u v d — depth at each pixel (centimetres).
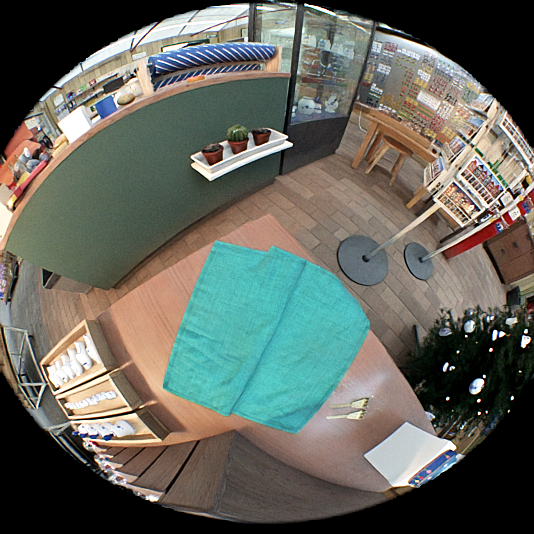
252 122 62.7
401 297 95.2
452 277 101.2
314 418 19.7
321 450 16.1
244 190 107.5
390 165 149.2
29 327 60.5
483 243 119.5
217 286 27.7
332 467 13.1
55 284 56.0
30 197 15.5
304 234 109.1
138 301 26.2
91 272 63.1
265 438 17.8
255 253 29.9
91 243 53.7
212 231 108.3
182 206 82.9
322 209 117.1
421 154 77.9
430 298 94.8
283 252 30.0
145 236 79.2
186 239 105.9
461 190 26.1
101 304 86.9
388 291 96.7
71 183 29.1
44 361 12.9
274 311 25.5
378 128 87.7
